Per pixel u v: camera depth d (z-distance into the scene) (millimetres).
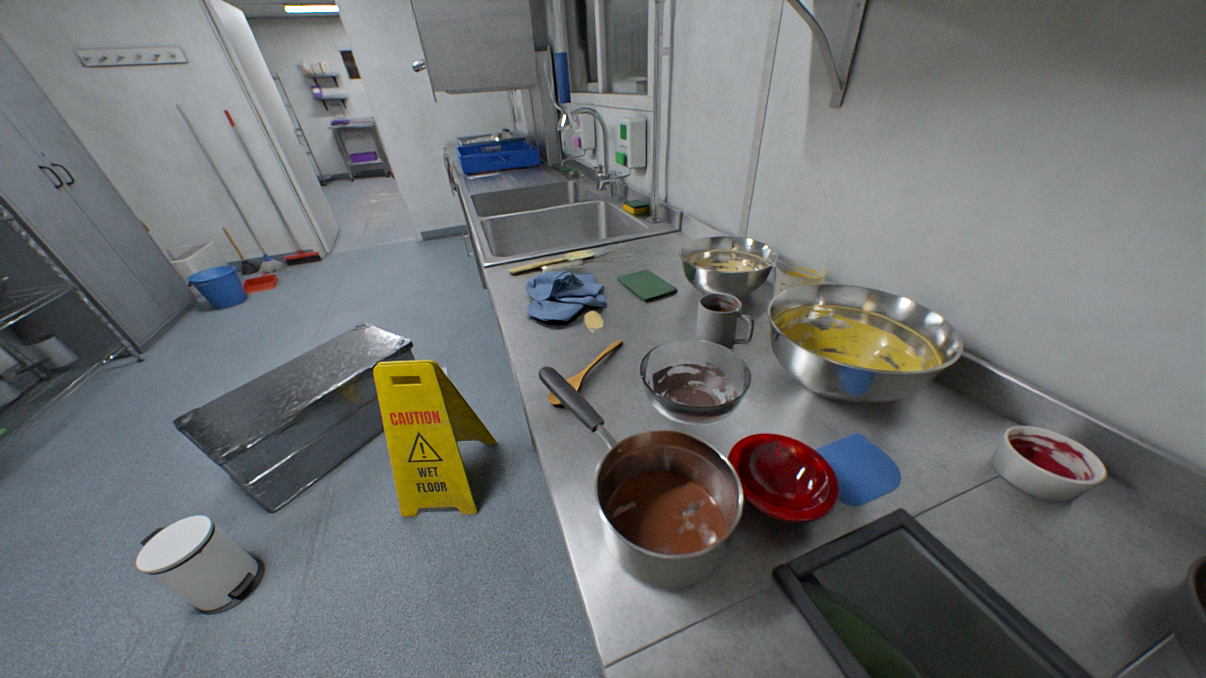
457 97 3654
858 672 349
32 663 1177
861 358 714
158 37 2858
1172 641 365
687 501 503
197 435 1441
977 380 621
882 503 492
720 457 465
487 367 2265
